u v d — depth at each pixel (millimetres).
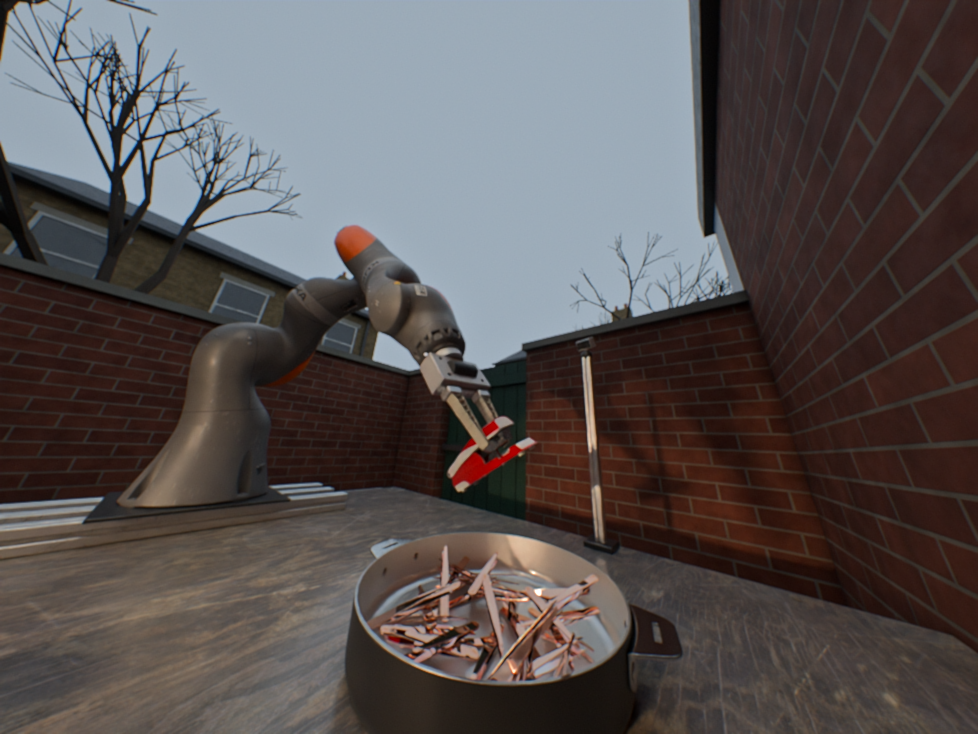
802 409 905
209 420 581
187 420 577
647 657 191
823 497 889
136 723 177
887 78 361
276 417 2092
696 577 437
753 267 1094
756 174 862
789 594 400
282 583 350
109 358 1533
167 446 558
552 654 224
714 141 1245
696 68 1070
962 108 287
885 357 477
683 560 1173
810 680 243
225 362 604
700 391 1304
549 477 1677
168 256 4970
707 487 1189
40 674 207
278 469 2048
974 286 313
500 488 1994
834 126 478
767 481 1078
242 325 655
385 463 2732
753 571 1036
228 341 615
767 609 355
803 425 927
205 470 548
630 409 1485
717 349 1308
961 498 389
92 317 1511
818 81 493
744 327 1264
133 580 338
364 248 630
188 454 547
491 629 281
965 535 395
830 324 628
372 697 173
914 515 490
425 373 386
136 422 1570
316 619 285
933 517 447
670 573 446
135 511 466
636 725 193
